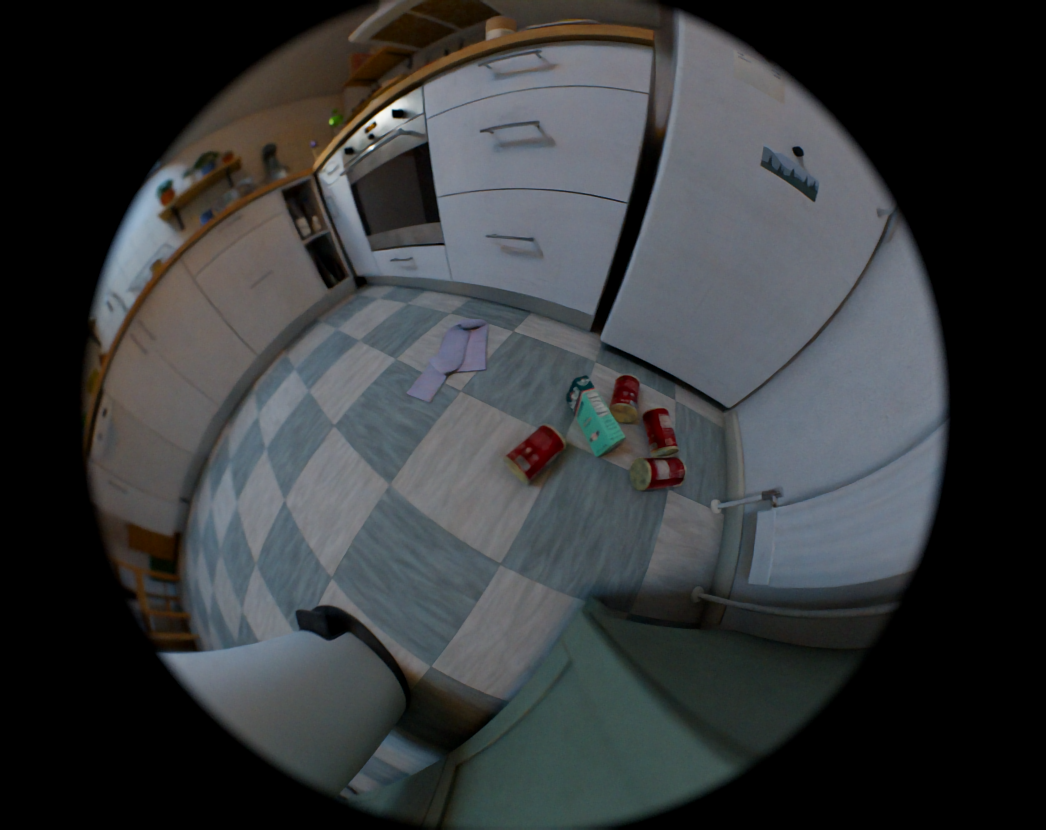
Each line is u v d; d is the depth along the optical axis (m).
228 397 0.416
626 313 0.444
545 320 0.686
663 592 0.240
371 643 0.165
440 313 0.720
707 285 0.265
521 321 0.679
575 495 0.372
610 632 0.124
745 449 0.334
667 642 0.096
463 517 0.347
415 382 0.520
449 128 0.181
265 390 0.528
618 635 0.118
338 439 0.423
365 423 0.453
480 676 0.161
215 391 0.312
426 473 0.392
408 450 0.419
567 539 0.325
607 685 0.054
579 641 0.130
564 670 0.105
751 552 0.177
